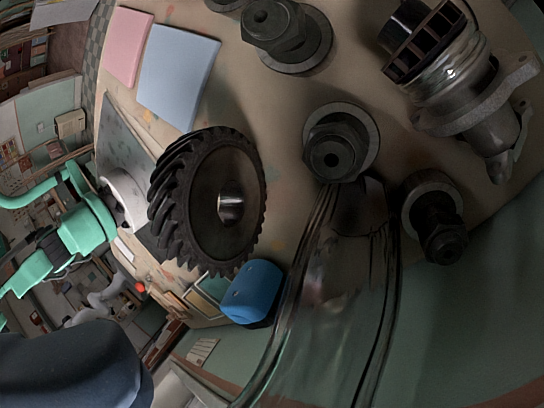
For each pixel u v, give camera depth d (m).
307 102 0.160
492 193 0.113
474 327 0.084
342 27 0.109
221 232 0.158
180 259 0.124
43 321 1.094
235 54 0.157
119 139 0.292
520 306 0.052
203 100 0.199
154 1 0.135
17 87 1.470
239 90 0.178
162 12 0.145
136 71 0.207
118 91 0.245
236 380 0.295
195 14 0.139
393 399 0.096
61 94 1.410
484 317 0.081
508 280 0.076
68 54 1.425
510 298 0.066
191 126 0.220
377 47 0.108
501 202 0.109
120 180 0.312
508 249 0.090
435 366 0.091
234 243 0.175
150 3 0.138
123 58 0.193
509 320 0.056
